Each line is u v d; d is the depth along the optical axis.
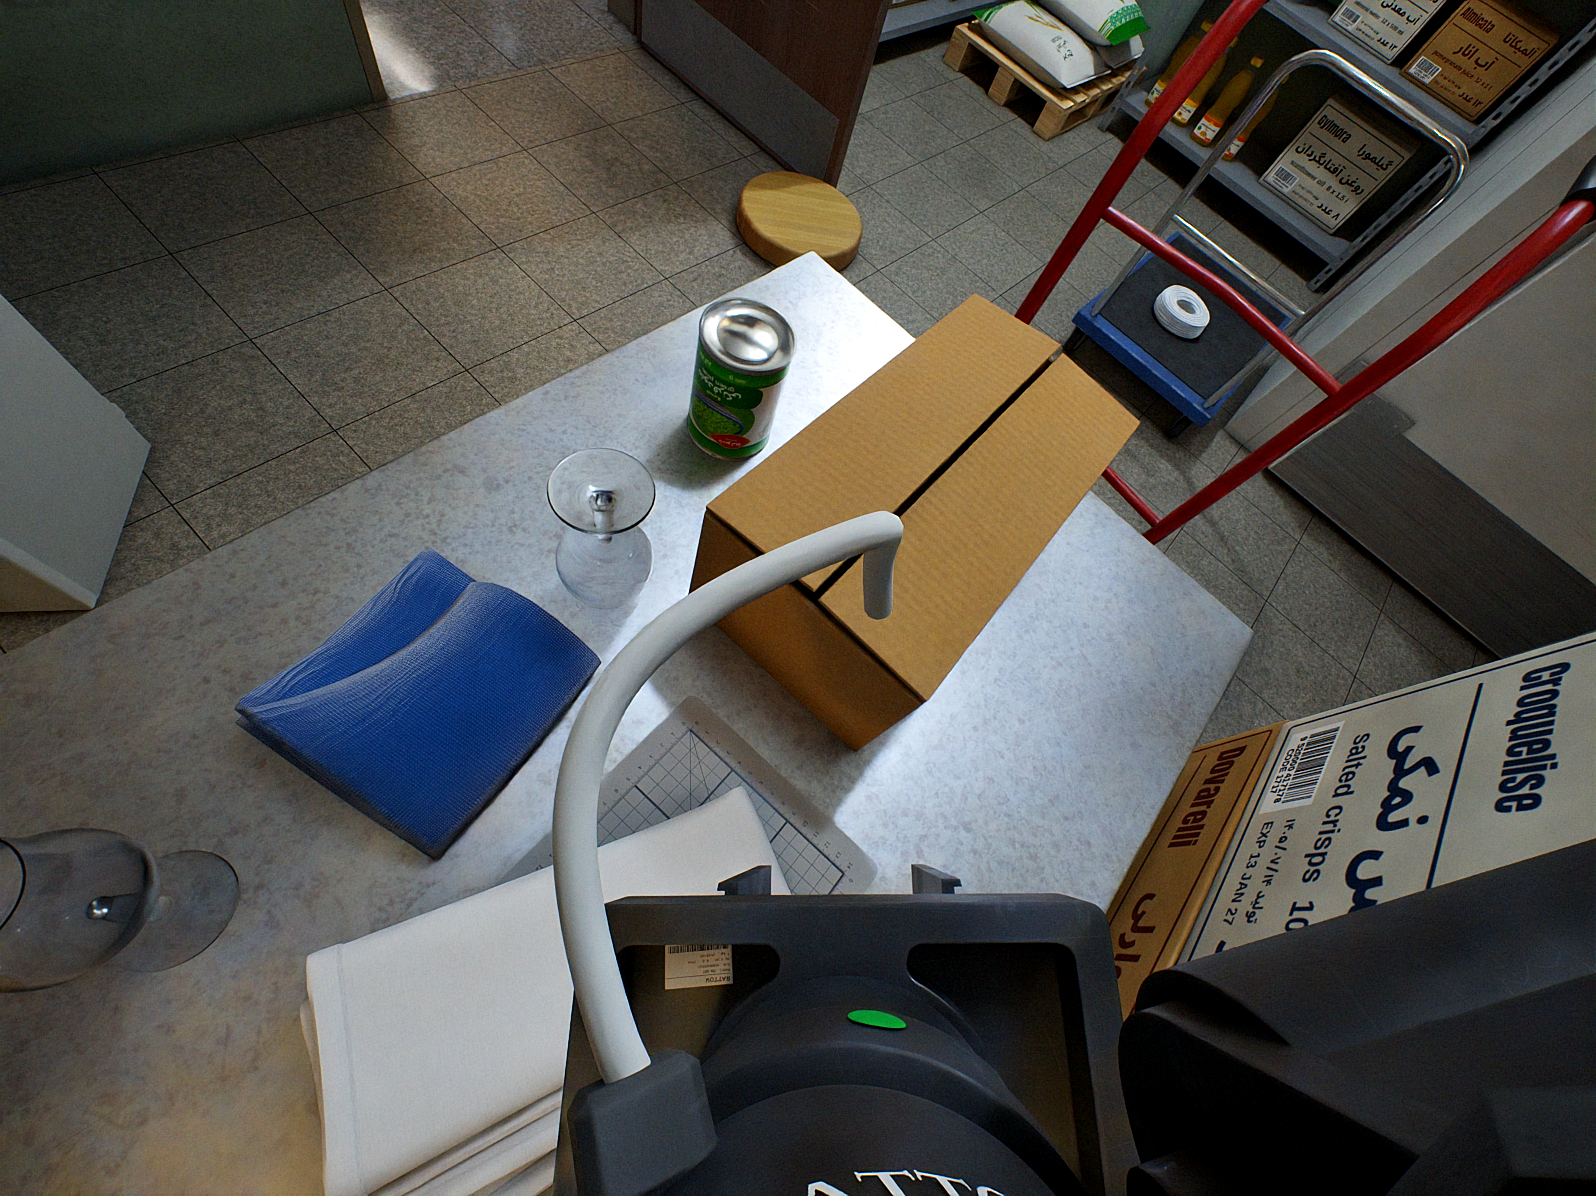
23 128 1.405
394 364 1.493
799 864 0.434
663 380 0.588
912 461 0.435
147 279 1.432
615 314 1.724
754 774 0.452
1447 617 2.030
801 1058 0.075
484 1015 0.313
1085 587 0.605
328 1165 0.264
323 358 1.454
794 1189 0.050
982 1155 0.061
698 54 2.145
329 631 0.427
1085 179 2.675
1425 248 1.776
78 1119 0.307
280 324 1.465
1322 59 1.344
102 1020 0.323
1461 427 1.706
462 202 1.763
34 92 1.381
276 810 0.378
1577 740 0.371
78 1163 0.301
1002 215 2.401
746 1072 0.075
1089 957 0.123
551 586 0.478
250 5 1.525
